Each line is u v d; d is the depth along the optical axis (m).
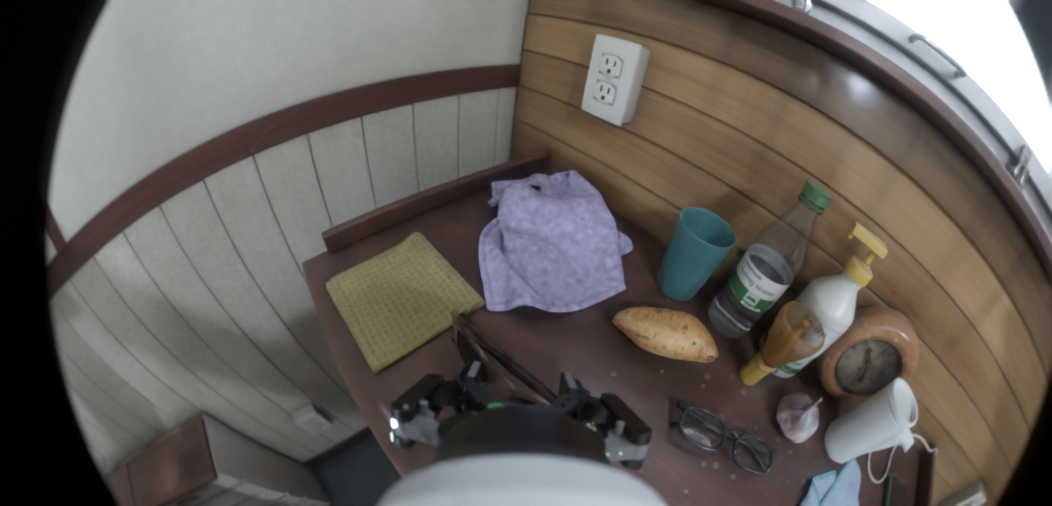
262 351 0.393
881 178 0.205
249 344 0.363
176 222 0.193
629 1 0.329
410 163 0.479
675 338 0.278
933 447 0.148
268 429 0.456
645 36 0.344
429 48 0.379
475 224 0.422
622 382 0.282
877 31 0.134
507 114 0.572
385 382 0.239
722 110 0.320
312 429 0.548
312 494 0.516
